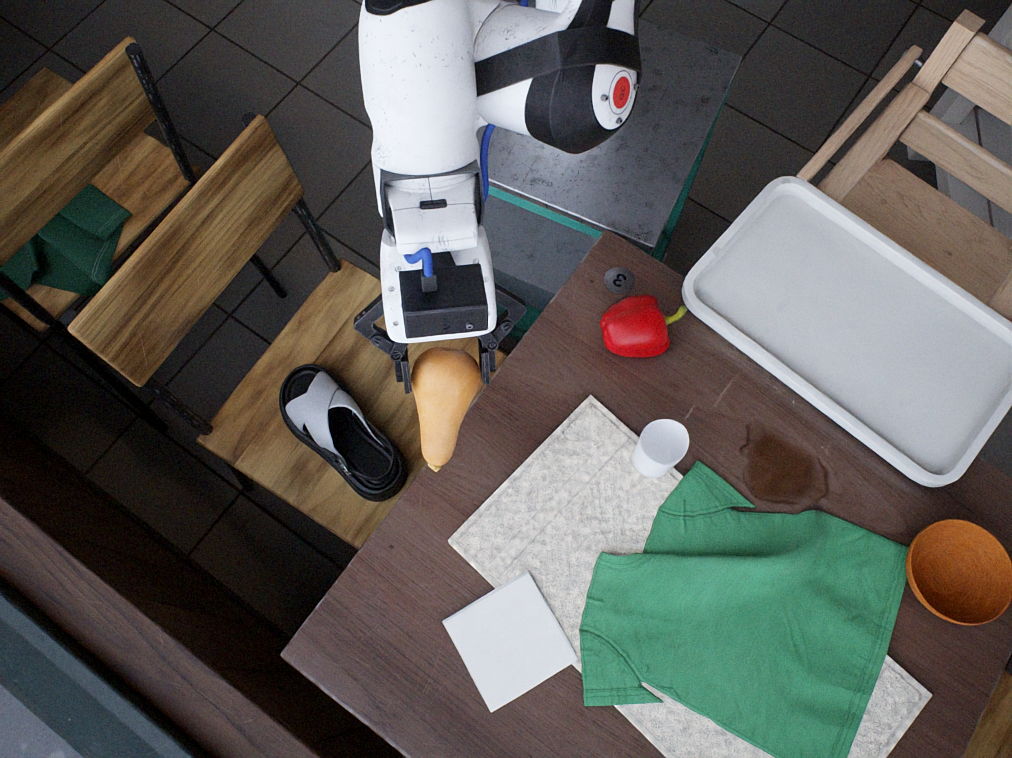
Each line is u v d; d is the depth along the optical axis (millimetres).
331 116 2116
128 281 1039
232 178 1112
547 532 1005
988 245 1345
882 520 1021
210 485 1785
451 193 650
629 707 939
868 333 1092
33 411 1836
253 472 1316
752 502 1027
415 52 588
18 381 1860
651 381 1080
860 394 1062
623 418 1062
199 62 2168
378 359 1385
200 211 1090
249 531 1752
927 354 1083
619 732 934
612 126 640
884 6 2265
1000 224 1858
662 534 1004
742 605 977
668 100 1263
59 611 954
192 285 1143
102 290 1020
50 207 1223
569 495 1021
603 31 601
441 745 927
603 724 937
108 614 953
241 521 1759
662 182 1213
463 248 639
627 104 639
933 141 1304
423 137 628
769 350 1082
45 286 1422
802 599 980
